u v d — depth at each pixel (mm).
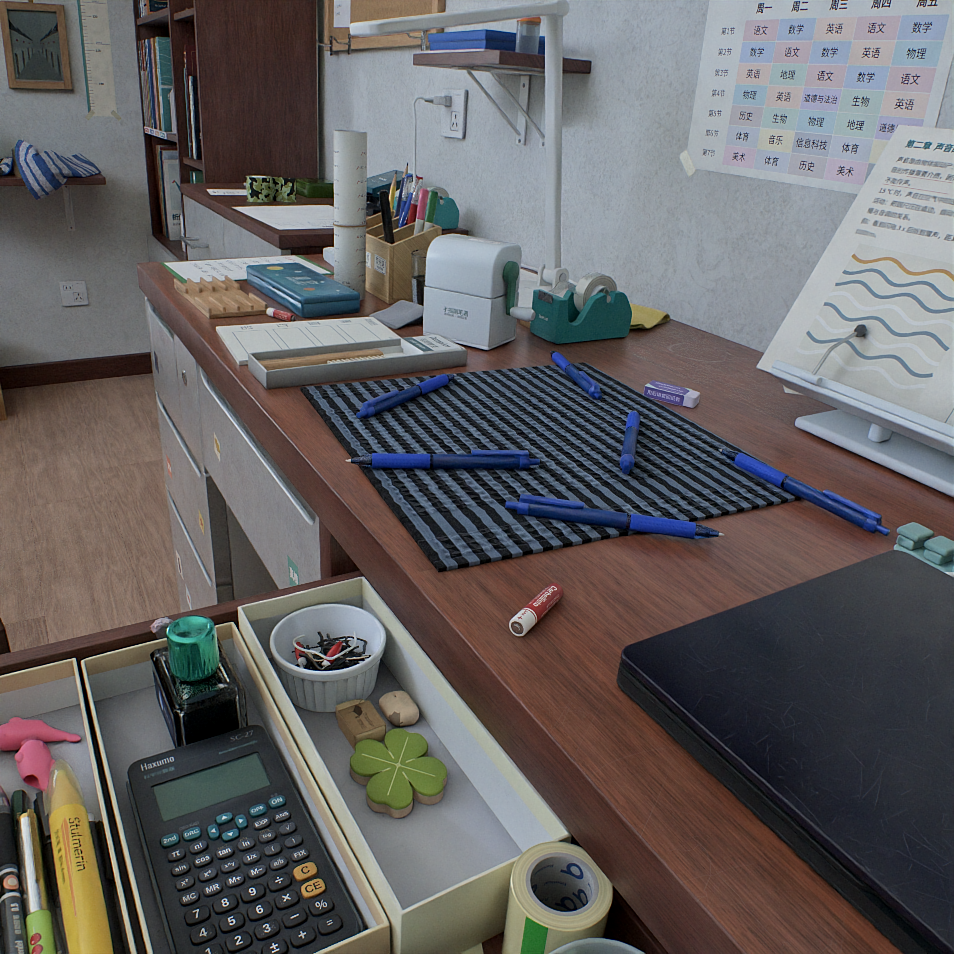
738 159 945
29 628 1555
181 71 2093
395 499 535
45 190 2340
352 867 374
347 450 605
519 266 876
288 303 980
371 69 1764
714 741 324
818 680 361
